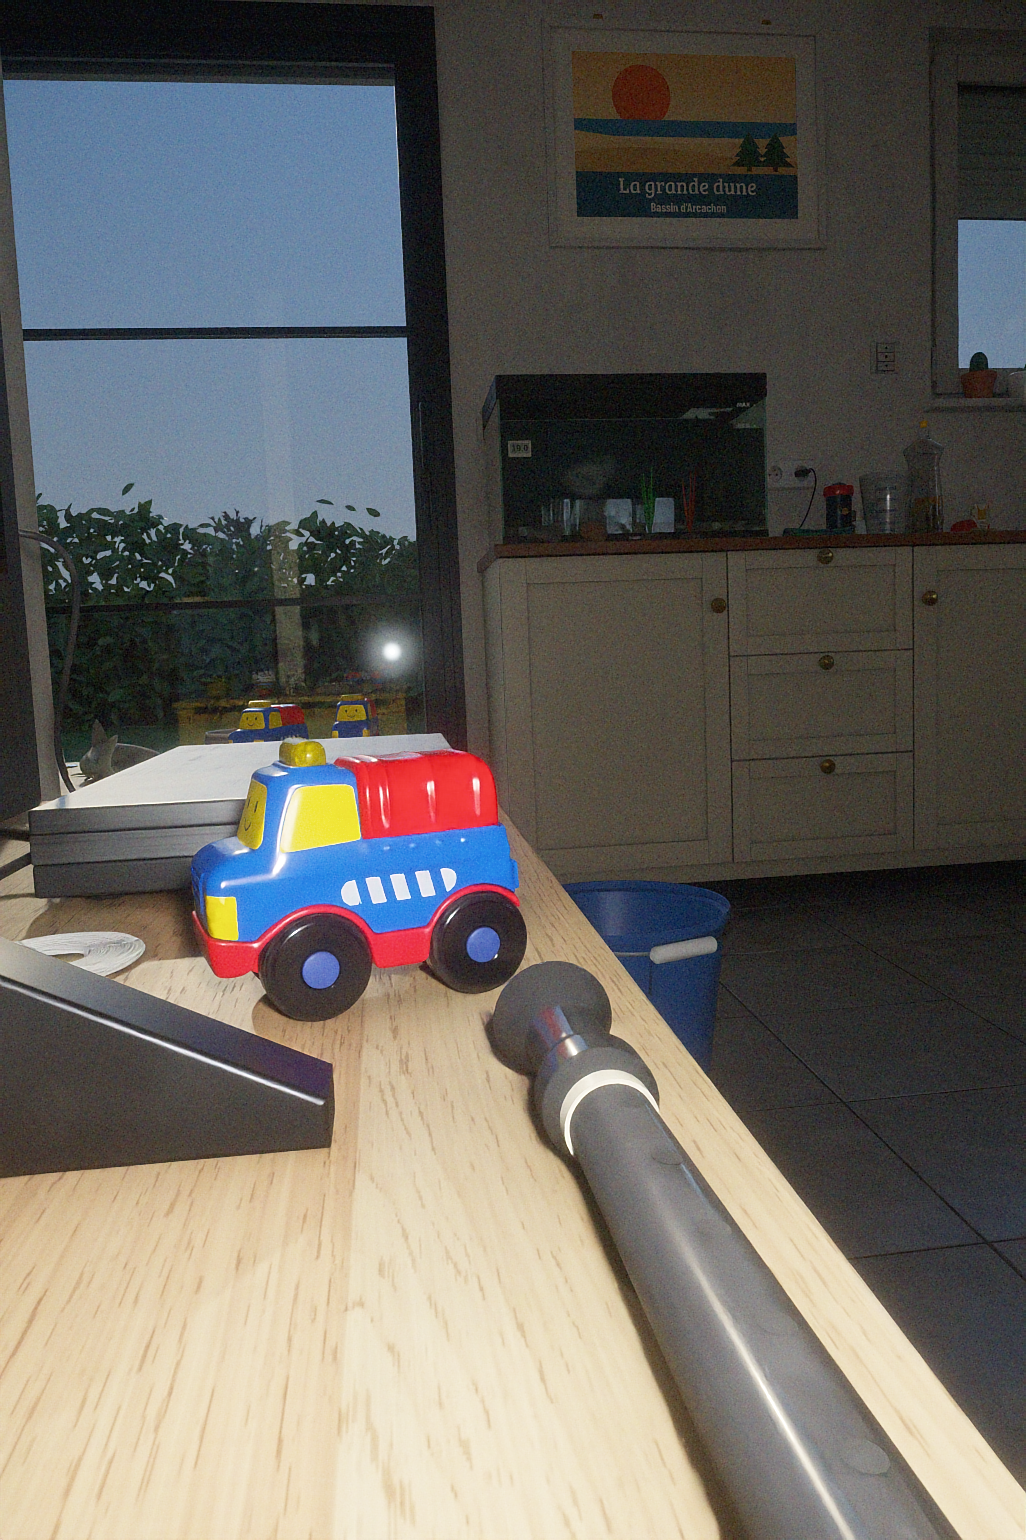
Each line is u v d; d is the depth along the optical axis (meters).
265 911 0.318
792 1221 0.204
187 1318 0.181
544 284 2.650
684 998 1.257
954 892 2.446
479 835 0.344
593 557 2.282
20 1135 0.232
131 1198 0.223
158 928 0.453
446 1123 0.253
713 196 2.670
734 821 2.378
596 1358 0.167
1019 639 2.428
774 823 2.399
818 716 2.387
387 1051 0.301
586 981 0.271
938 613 2.398
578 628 2.301
